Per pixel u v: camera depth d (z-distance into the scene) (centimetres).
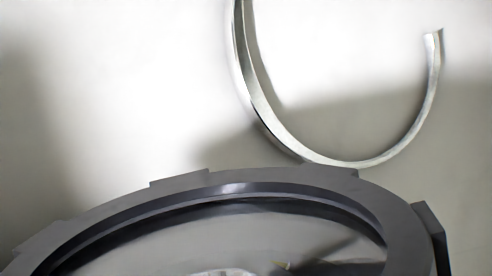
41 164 25.1
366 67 28.6
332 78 28.2
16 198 24.9
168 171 26.3
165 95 26.4
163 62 26.5
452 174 29.4
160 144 26.3
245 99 26.8
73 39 25.6
